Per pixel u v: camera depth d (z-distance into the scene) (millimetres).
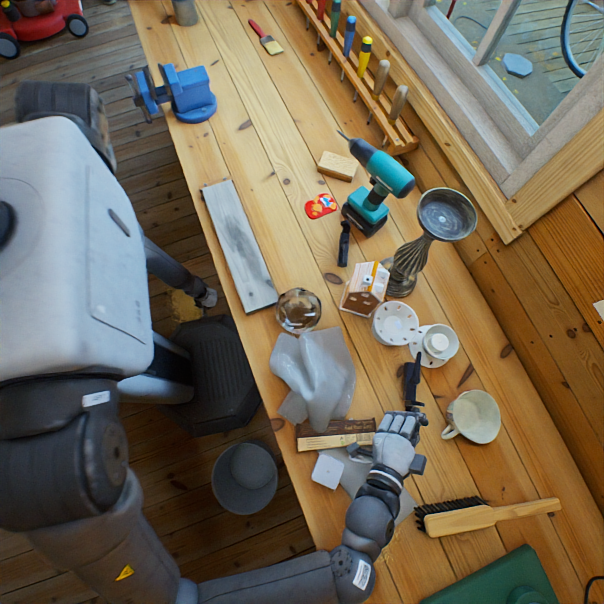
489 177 684
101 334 330
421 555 650
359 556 428
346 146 978
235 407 1335
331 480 678
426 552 652
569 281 590
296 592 411
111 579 332
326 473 682
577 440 689
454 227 574
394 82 867
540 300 670
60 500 265
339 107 1029
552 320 657
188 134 988
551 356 692
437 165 831
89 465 276
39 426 274
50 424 277
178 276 976
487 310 820
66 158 333
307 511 676
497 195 668
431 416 739
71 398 293
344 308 810
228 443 1528
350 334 797
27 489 257
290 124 1003
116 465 317
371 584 410
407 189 670
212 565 1367
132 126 2126
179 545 1390
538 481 695
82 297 307
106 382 331
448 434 682
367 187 932
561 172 520
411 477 698
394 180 672
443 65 733
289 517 1432
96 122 430
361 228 865
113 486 303
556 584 629
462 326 806
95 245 352
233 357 1397
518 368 774
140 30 1149
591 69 469
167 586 392
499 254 738
